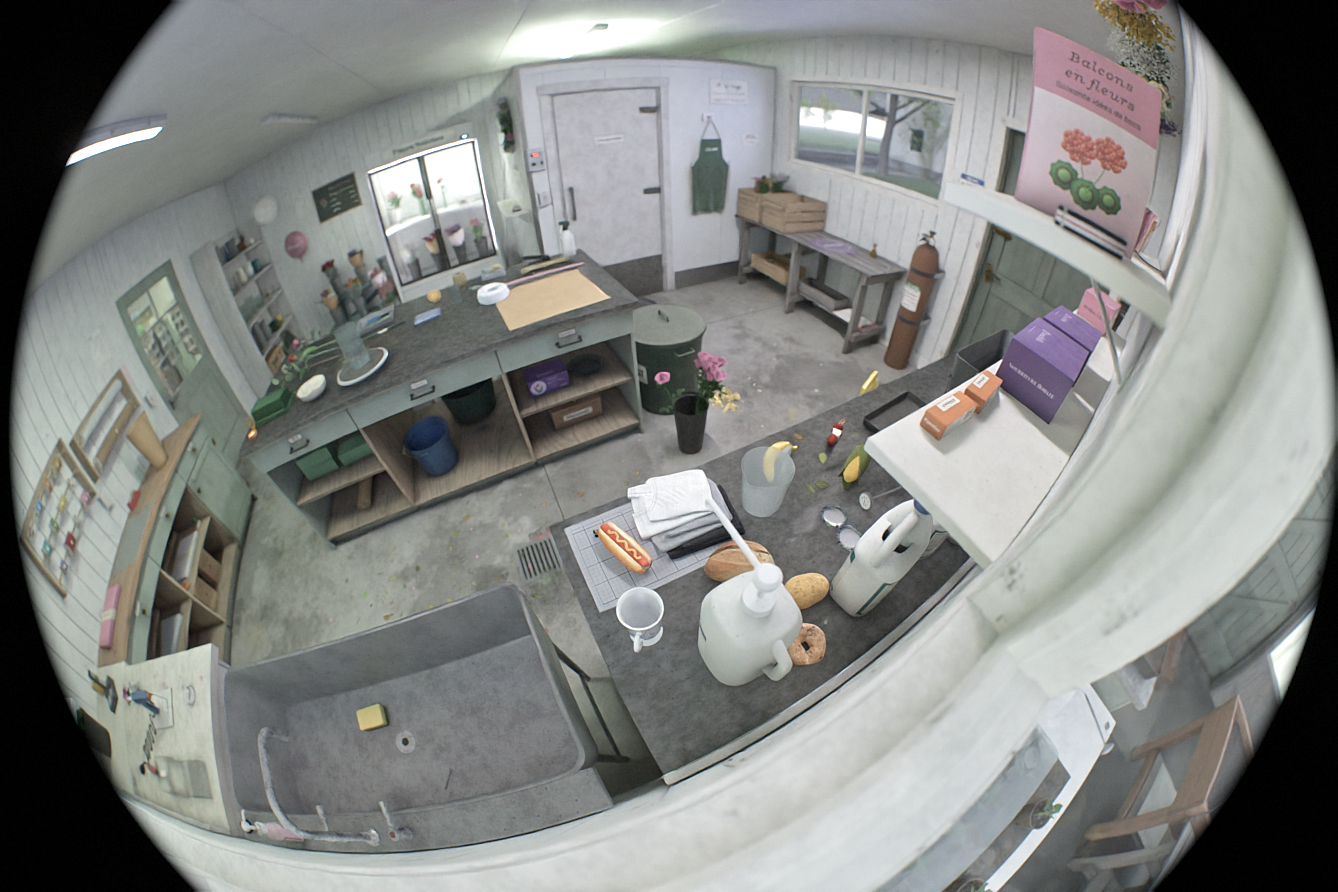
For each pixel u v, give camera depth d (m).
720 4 1.590
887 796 0.163
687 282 3.960
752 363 2.982
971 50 1.251
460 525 1.994
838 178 2.849
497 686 0.886
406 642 0.794
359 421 1.496
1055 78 0.170
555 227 3.000
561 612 1.665
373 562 1.788
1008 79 1.182
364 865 0.127
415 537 1.924
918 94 1.837
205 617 1.105
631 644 0.749
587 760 0.615
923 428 0.520
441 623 0.813
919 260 2.310
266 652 1.261
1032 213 0.235
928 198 2.257
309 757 0.592
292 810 0.403
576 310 1.775
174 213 1.190
